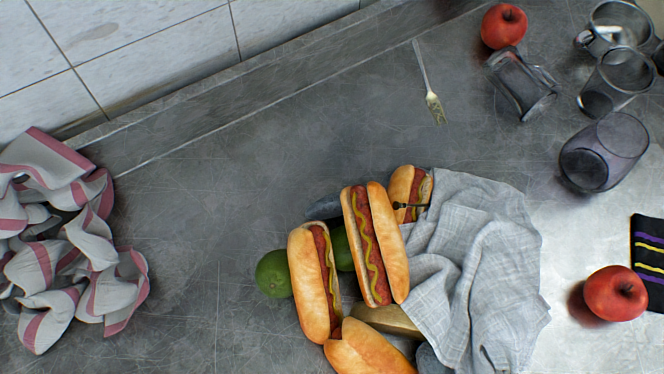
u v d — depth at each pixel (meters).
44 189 0.662
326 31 0.741
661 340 0.676
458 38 0.866
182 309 0.680
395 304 0.623
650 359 0.666
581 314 0.688
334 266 0.643
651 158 0.783
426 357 0.595
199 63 0.707
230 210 0.736
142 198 0.741
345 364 0.590
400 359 0.601
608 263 0.716
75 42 0.572
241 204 0.740
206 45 0.685
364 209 0.611
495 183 0.739
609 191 0.760
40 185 0.663
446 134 0.792
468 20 0.882
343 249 0.648
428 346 0.641
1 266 0.662
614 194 0.758
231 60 0.737
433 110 0.809
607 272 0.657
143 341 0.663
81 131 0.697
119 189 0.746
